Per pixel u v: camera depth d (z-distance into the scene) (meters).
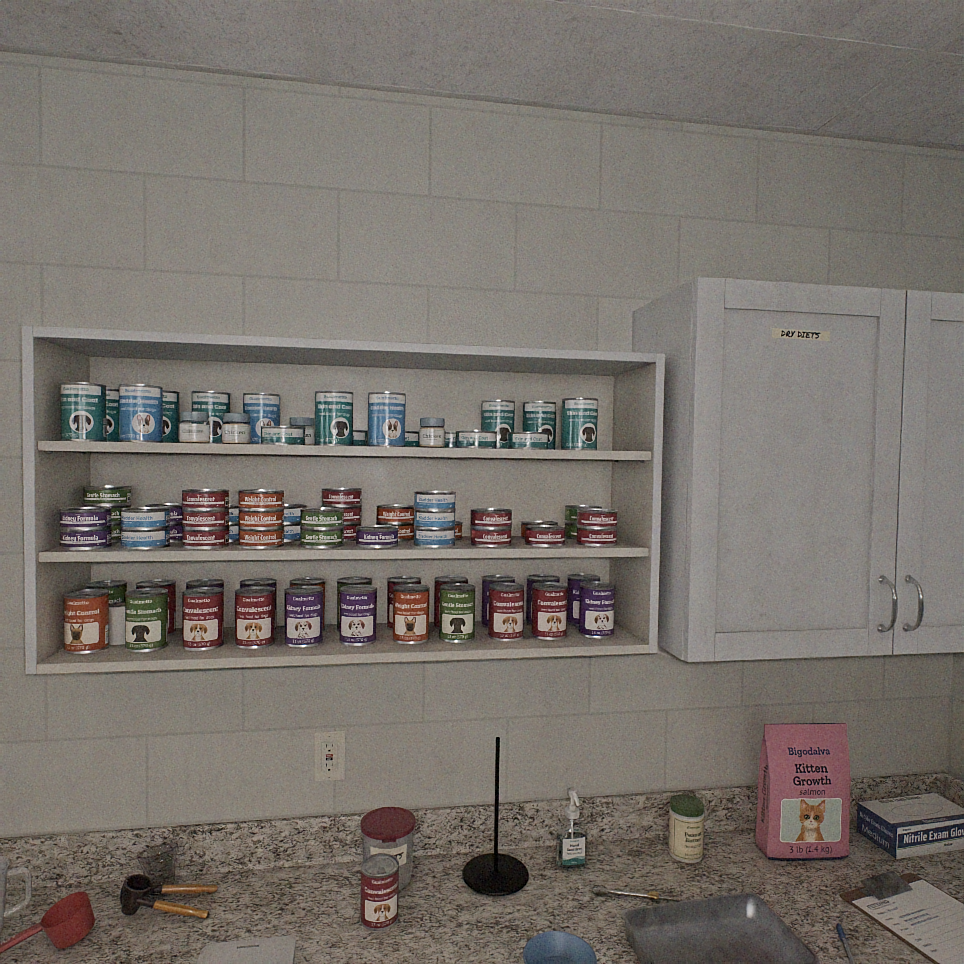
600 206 1.596
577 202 1.586
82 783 1.459
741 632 1.343
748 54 1.354
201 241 1.454
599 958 1.245
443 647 1.349
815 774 1.559
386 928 1.313
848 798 1.565
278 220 1.478
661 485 1.447
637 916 1.315
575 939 1.248
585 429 1.398
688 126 1.623
